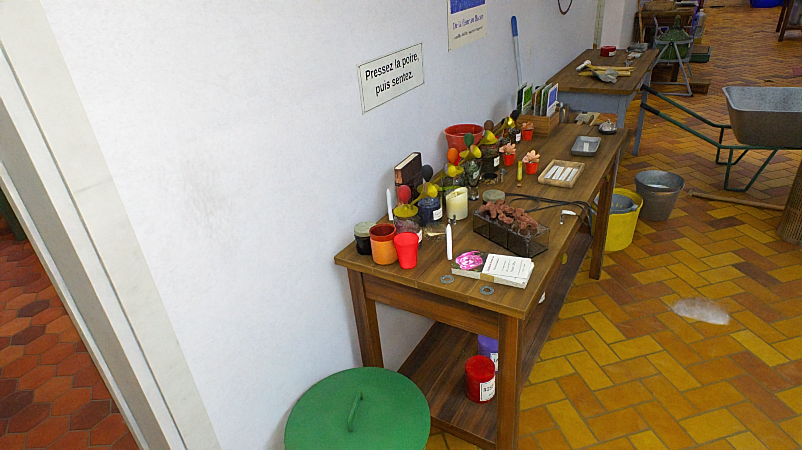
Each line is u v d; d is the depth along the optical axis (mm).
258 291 1311
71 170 853
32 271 3262
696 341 2231
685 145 4261
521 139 2306
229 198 1168
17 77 765
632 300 2513
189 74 1017
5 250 3557
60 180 847
